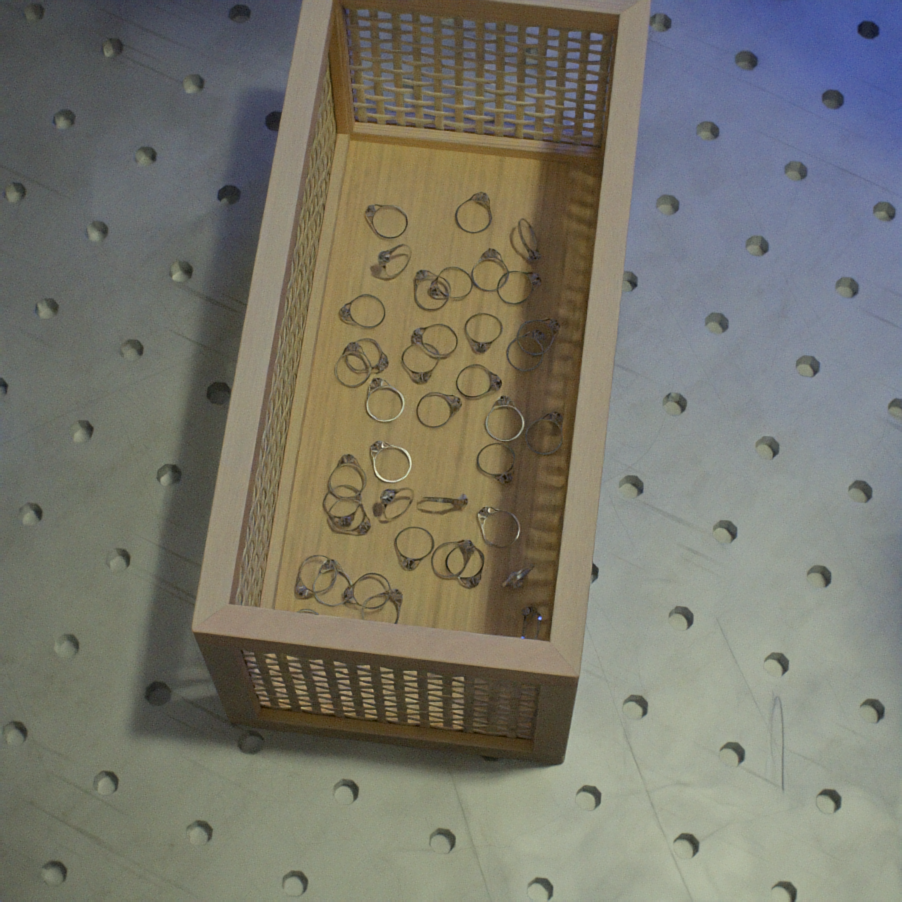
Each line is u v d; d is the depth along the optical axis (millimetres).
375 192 1171
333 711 1060
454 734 1055
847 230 1171
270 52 1212
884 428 1129
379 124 1175
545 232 1162
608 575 1102
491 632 1084
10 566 1106
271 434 1056
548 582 1093
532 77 1111
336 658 938
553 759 1059
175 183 1183
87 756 1070
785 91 1201
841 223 1172
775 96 1200
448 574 1095
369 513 1106
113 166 1187
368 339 1138
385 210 1167
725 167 1184
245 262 1166
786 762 1067
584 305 1147
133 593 1100
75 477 1123
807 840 1053
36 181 1185
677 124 1194
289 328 1075
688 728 1074
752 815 1058
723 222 1172
